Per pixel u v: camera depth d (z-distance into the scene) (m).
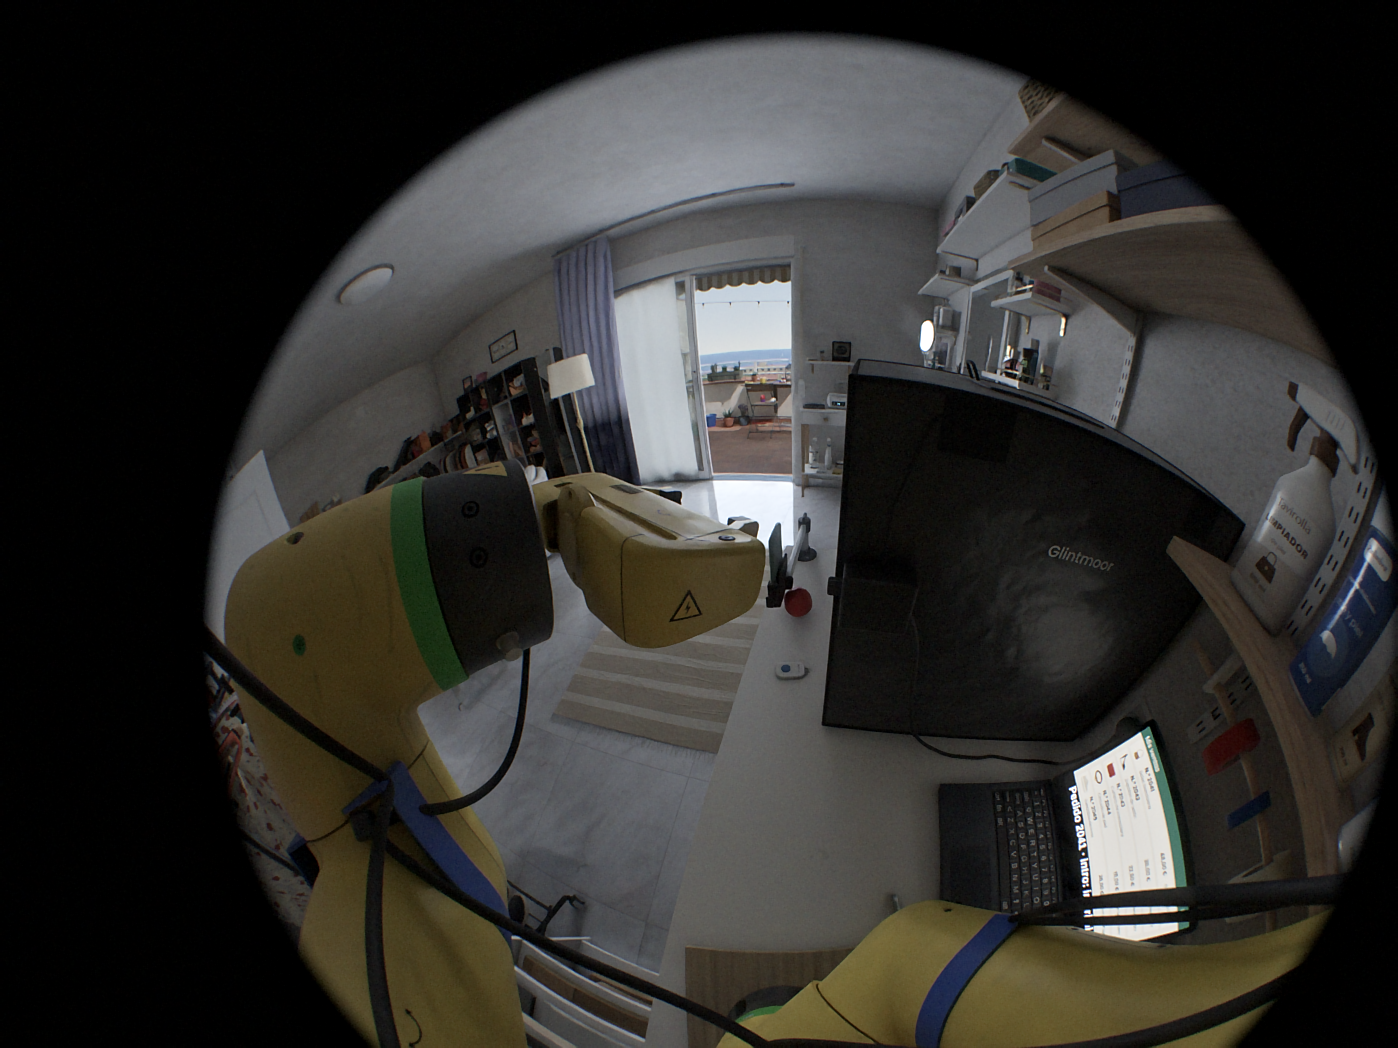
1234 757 0.134
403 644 0.067
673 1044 0.199
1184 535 0.204
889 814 0.459
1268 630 0.098
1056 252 0.182
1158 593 0.263
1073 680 0.396
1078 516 0.239
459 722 1.279
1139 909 0.189
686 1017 0.236
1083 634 0.334
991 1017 0.071
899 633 0.339
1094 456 0.195
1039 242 0.228
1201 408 0.185
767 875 0.398
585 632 1.776
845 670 0.451
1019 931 0.119
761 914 0.358
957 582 0.322
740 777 0.502
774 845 0.429
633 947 0.753
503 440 2.476
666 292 1.783
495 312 1.559
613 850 1.002
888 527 0.272
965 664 0.407
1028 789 0.451
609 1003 0.388
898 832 0.439
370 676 0.054
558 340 2.015
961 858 0.390
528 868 0.872
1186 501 0.180
